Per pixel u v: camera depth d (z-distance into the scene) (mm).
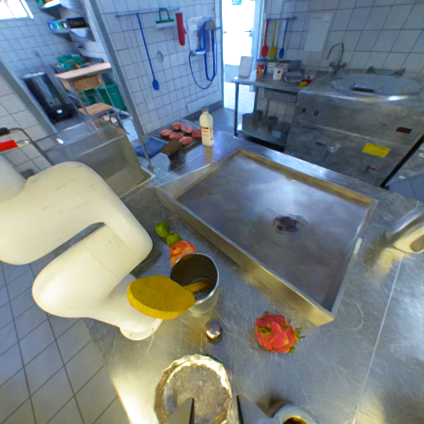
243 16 4015
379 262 528
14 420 1020
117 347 440
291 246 608
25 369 1169
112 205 264
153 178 883
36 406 1051
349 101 1464
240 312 470
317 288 514
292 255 586
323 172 815
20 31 3487
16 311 1415
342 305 462
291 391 368
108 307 297
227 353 416
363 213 675
